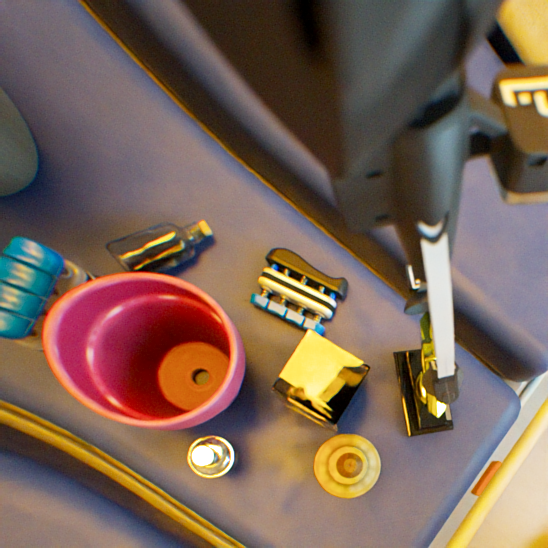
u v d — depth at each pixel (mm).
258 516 488
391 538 520
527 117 198
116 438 462
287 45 103
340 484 478
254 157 583
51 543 444
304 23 68
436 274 234
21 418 560
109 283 358
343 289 509
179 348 469
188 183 495
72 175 474
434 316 258
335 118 108
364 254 623
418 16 109
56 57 483
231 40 118
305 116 116
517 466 626
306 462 503
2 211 460
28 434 532
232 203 504
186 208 493
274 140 533
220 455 425
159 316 416
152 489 620
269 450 495
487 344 619
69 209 470
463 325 615
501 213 583
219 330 424
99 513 463
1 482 445
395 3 68
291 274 511
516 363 613
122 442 463
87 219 472
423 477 534
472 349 670
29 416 597
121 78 491
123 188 481
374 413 525
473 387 557
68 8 492
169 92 623
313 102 110
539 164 201
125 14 545
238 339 388
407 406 526
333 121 109
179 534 520
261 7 102
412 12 74
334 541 505
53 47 483
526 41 582
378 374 530
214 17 117
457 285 567
